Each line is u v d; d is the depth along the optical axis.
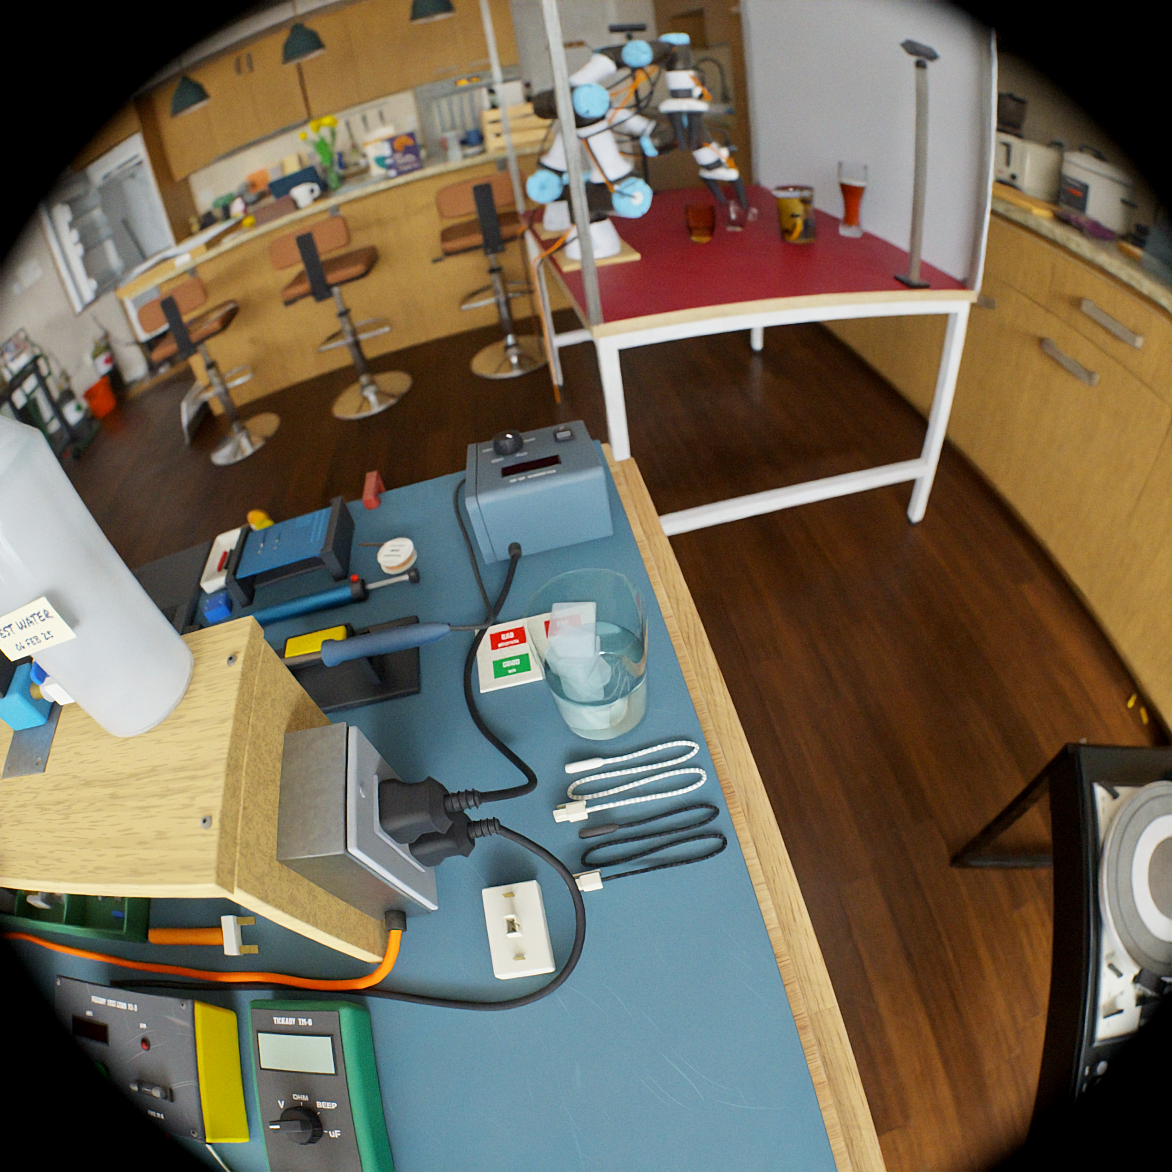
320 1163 0.206
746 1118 0.245
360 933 0.305
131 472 2.566
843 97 1.147
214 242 1.977
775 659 1.365
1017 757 1.095
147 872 0.193
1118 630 1.101
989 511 1.599
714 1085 0.263
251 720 0.264
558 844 0.381
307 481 2.115
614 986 0.314
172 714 0.251
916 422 1.928
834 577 1.503
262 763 0.263
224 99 2.740
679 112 1.038
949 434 1.685
